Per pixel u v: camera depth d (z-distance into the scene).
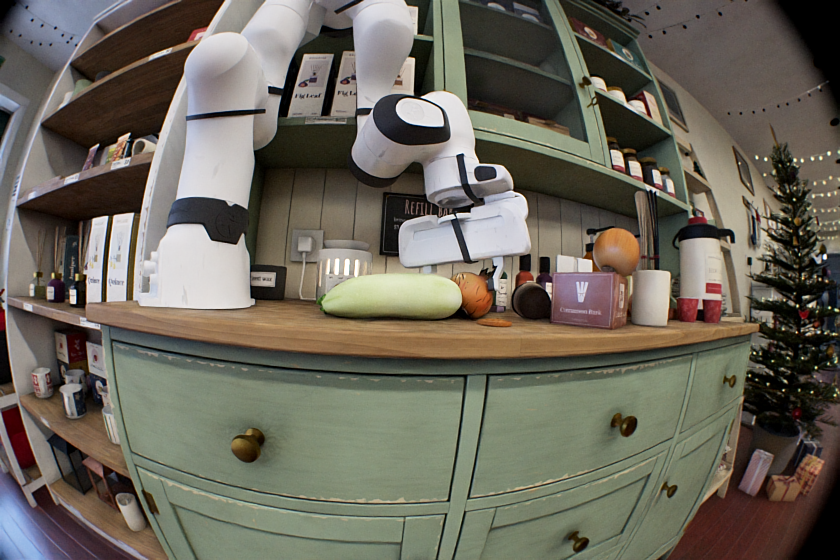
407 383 0.255
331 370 0.249
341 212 0.690
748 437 0.672
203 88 0.233
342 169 0.688
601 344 0.253
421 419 0.256
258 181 0.636
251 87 0.276
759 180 1.044
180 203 0.271
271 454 0.244
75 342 0.537
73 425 0.355
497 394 0.263
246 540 0.246
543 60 0.696
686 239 0.488
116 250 0.373
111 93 0.359
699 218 0.457
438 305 0.324
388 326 0.264
